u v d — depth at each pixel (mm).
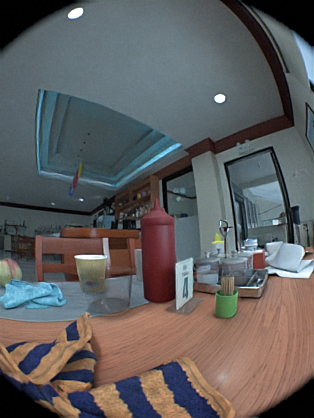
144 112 1709
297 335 56
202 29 414
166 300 260
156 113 1741
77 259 299
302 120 829
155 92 1360
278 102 1097
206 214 2305
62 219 6981
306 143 1044
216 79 1077
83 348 88
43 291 185
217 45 587
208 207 2288
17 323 81
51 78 760
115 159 4059
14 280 176
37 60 388
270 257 395
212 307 213
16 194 3931
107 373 64
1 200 4187
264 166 3117
